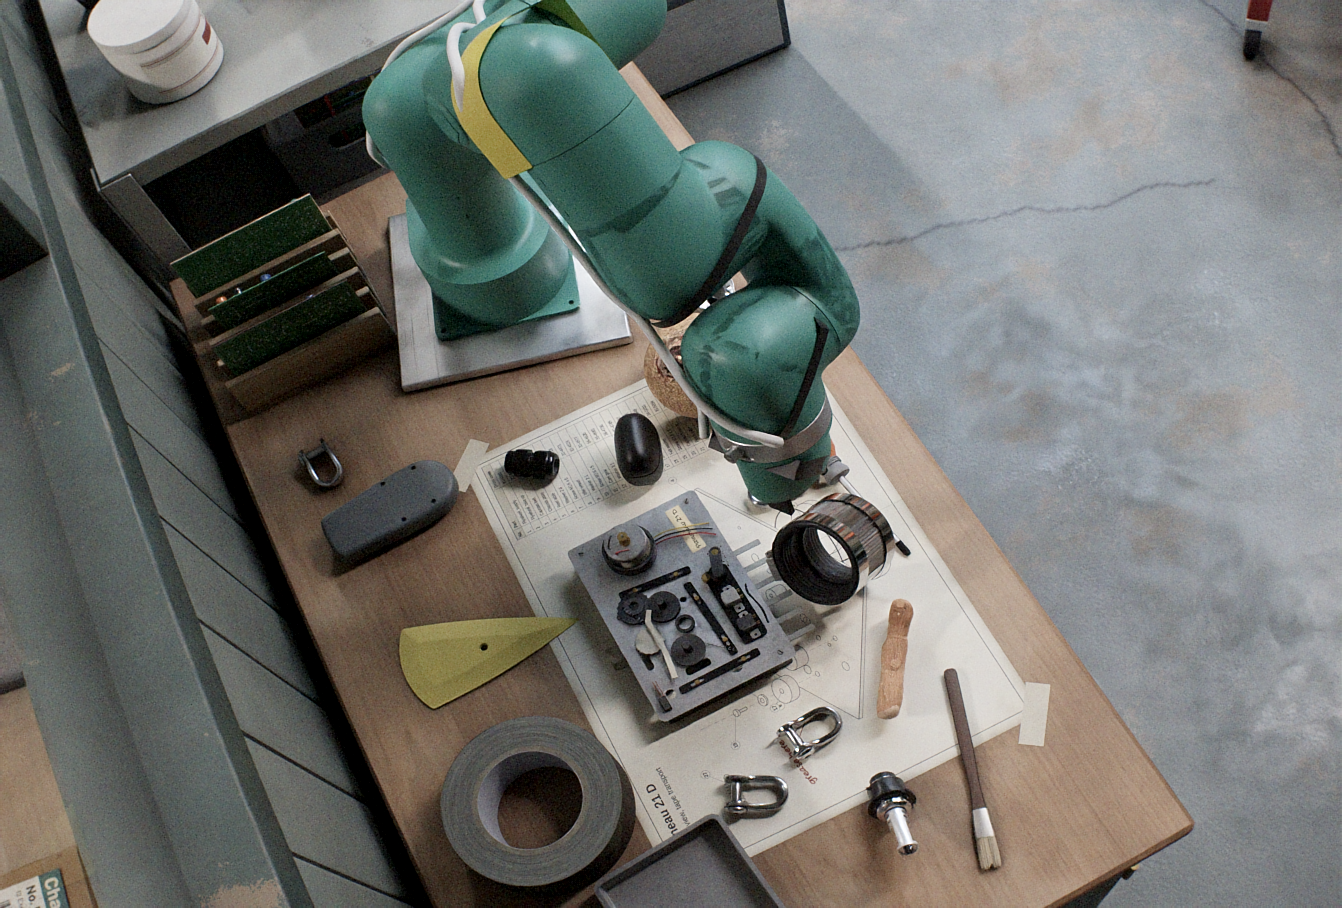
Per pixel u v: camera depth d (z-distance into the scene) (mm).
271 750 982
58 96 1454
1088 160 2277
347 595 1173
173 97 1306
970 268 2215
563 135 796
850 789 1028
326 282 1265
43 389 1015
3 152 1149
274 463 1248
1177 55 2353
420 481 1182
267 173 1628
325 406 1267
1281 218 2165
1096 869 970
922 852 997
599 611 1102
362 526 1170
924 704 1049
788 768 1043
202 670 897
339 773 1114
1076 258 2192
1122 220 2212
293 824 928
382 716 1116
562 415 1221
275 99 1294
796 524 1049
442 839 1060
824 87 2440
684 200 831
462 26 881
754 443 921
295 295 1271
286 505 1225
